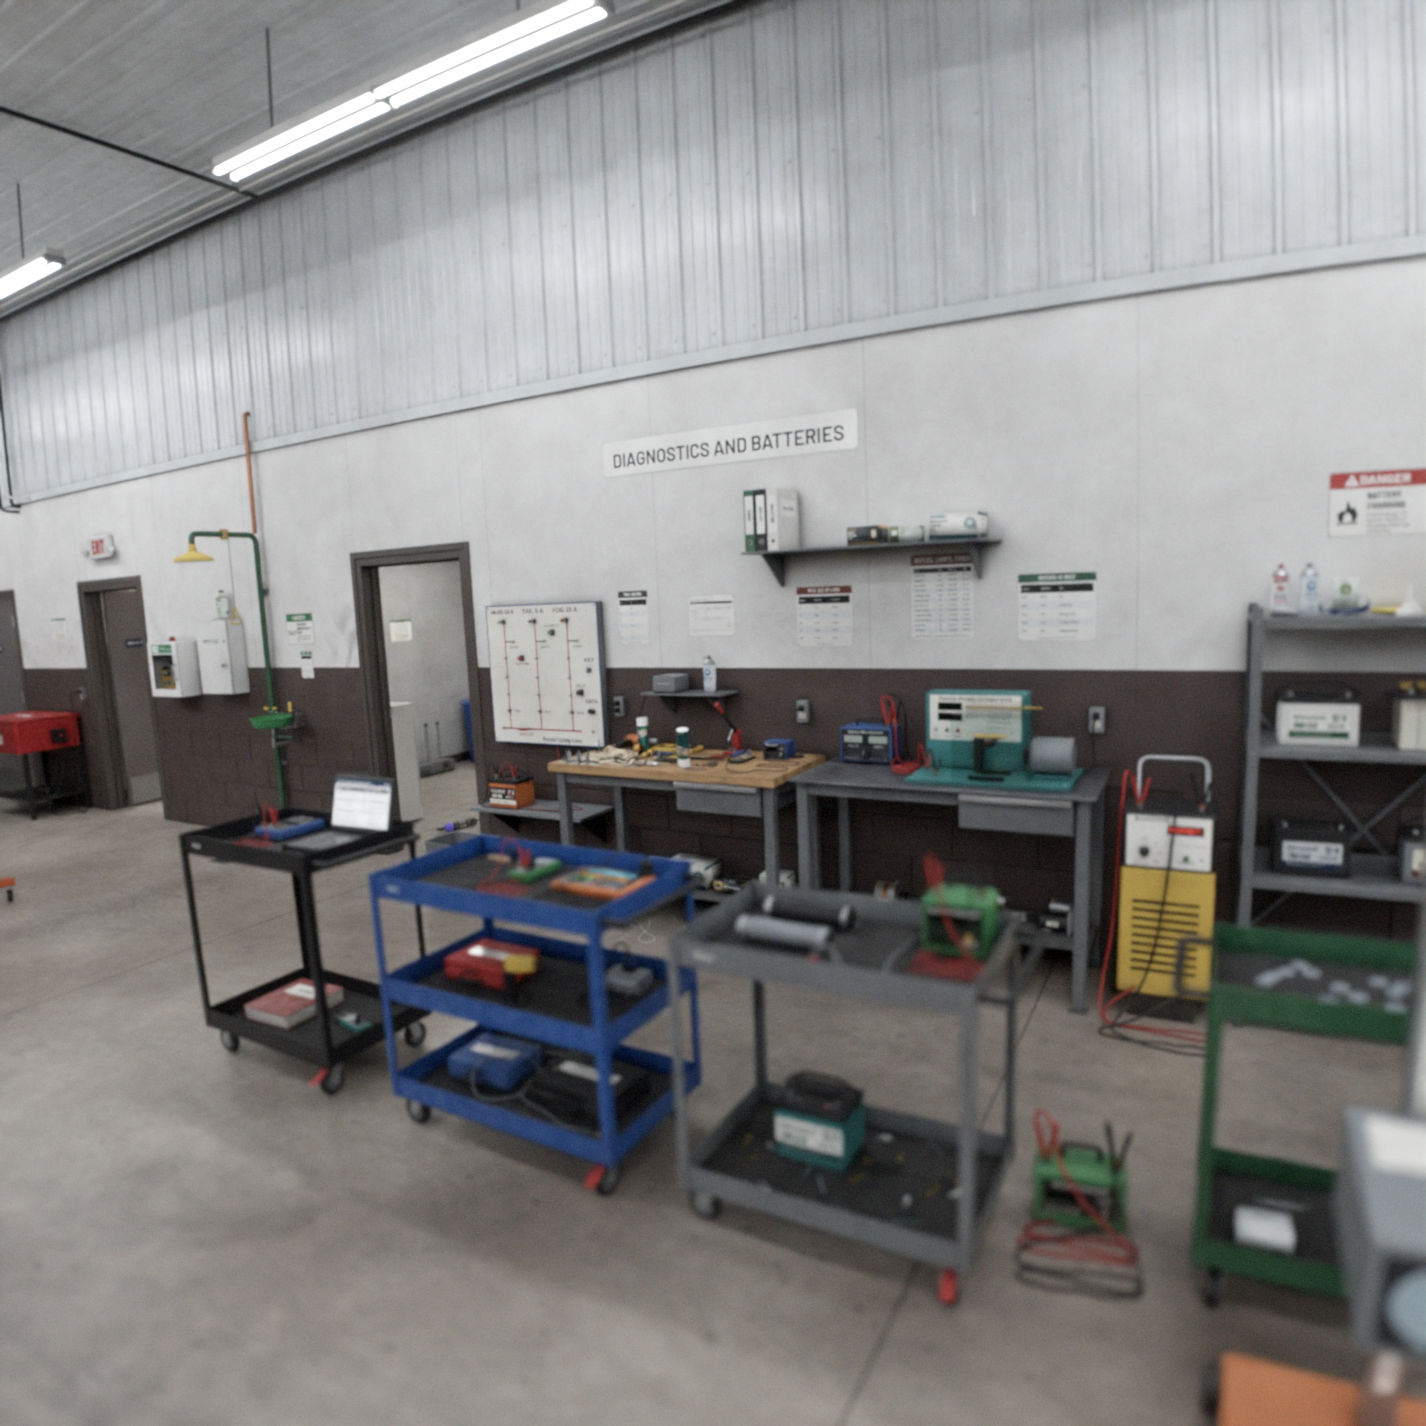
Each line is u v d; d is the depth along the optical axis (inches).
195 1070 135.60
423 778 365.12
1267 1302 82.23
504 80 194.58
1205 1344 78.10
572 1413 74.84
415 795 292.55
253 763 277.87
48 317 303.15
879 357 168.19
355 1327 84.83
